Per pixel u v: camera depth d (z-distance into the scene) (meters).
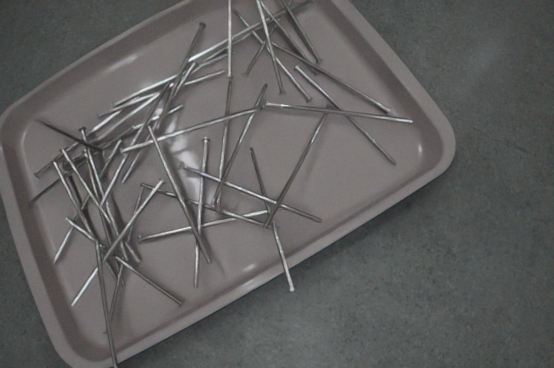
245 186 0.344
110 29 0.402
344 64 0.372
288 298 0.318
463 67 0.368
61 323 0.295
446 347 0.300
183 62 0.363
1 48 0.411
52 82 0.357
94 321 0.318
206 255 0.310
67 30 0.408
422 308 0.310
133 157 0.357
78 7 0.417
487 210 0.329
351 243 0.328
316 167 0.345
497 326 0.301
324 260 0.325
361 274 0.320
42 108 0.373
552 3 0.394
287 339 0.309
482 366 0.292
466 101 0.358
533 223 0.323
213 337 0.312
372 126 0.353
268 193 0.341
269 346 0.309
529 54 0.372
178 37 0.391
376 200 0.325
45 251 0.328
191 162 0.352
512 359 0.291
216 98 0.368
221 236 0.333
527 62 0.369
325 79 0.368
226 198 0.342
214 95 0.369
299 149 0.351
